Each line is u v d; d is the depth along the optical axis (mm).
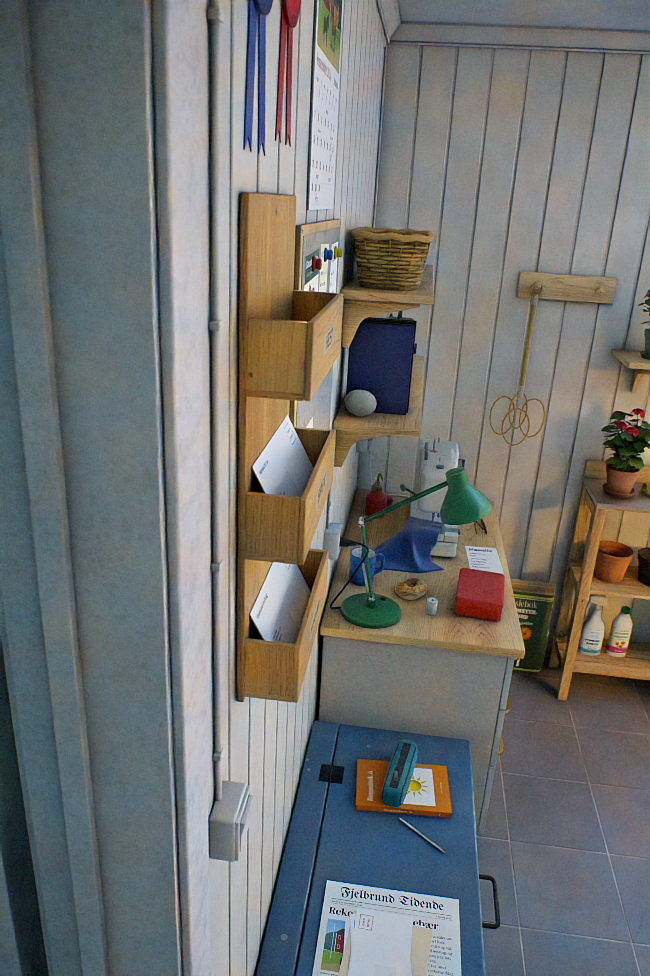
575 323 2672
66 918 790
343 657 2039
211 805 881
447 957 1417
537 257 2613
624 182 2486
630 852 2247
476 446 2886
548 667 3147
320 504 994
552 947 1941
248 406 823
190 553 648
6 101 486
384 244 1708
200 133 600
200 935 831
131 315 540
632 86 2382
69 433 581
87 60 482
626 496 2674
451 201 2580
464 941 1454
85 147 502
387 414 1923
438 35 2388
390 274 1740
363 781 1830
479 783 2135
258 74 766
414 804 1767
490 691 2017
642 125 2418
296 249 1066
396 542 2385
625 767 2597
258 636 1023
